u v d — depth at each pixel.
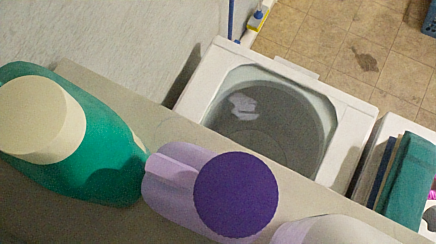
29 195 0.576
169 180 0.358
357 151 1.223
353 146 1.228
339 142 1.233
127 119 0.611
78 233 0.558
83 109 0.366
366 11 2.449
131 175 0.471
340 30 2.409
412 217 1.007
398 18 2.430
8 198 0.575
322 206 0.565
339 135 1.240
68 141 0.322
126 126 0.415
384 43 2.377
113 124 0.395
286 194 0.571
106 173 0.394
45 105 0.309
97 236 0.556
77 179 0.371
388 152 1.167
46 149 0.303
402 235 0.551
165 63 1.205
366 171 1.211
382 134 1.248
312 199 0.569
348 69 2.325
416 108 2.242
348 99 1.278
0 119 0.305
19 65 0.431
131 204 0.565
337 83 2.298
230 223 0.293
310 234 0.349
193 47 1.413
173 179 0.358
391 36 2.391
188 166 0.368
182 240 0.553
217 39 1.354
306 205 0.566
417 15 2.435
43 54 0.627
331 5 2.466
